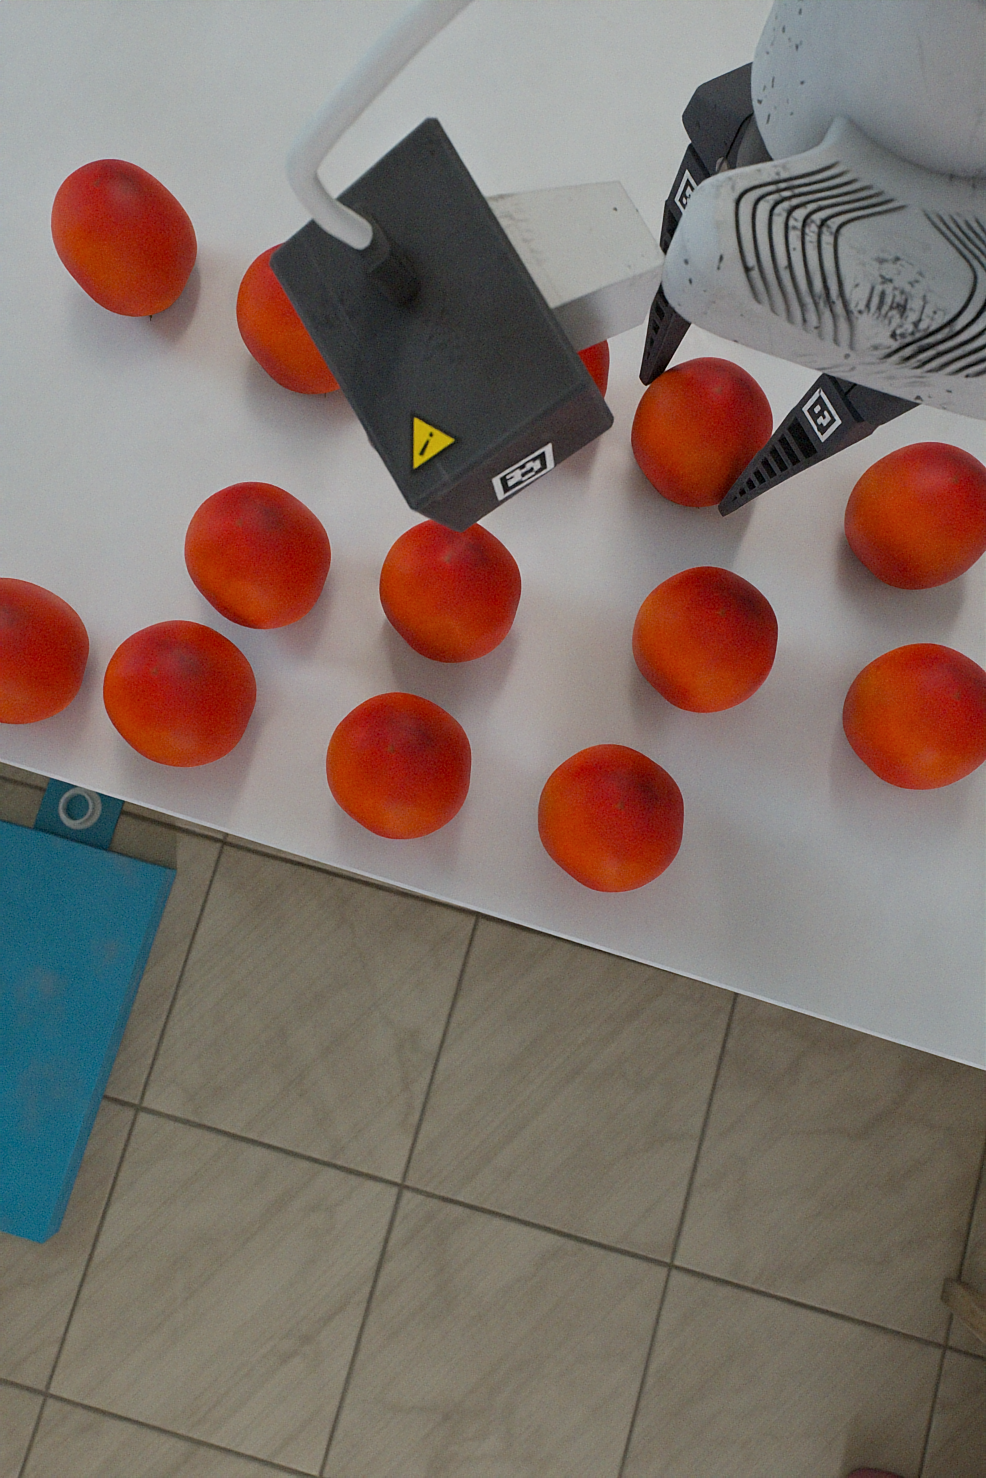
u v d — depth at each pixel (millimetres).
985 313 183
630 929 369
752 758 379
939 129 178
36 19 424
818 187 184
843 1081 1106
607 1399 1057
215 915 1129
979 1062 363
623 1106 1101
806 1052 1110
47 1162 1052
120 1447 1049
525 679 383
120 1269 1074
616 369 402
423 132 185
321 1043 1109
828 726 381
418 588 339
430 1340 1065
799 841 374
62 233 363
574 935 369
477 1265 1076
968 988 367
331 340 194
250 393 399
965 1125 1099
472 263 184
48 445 396
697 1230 1082
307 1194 1086
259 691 382
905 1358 1065
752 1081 1105
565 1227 1082
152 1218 1082
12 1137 1055
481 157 415
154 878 1095
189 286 406
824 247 181
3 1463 1046
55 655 346
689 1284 1074
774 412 399
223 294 406
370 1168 1090
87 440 396
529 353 183
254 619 357
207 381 400
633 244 198
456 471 190
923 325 183
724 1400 1058
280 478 394
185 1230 1080
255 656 384
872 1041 1112
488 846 374
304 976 1120
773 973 367
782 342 194
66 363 401
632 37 424
